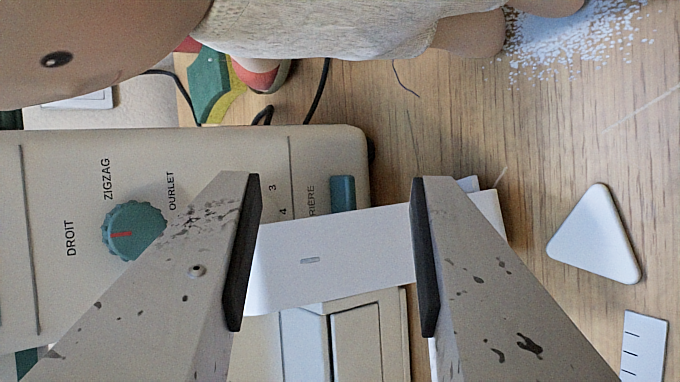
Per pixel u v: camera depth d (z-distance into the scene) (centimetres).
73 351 7.3
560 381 7.0
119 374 7.0
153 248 9.0
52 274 26.2
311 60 44.3
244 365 42.5
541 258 28.0
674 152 22.4
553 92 26.6
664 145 22.7
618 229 24.1
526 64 27.7
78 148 26.8
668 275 23.0
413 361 37.1
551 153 27.0
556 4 23.3
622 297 24.7
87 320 7.7
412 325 36.9
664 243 23.0
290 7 16.8
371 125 38.6
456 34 25.9
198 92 58.1
